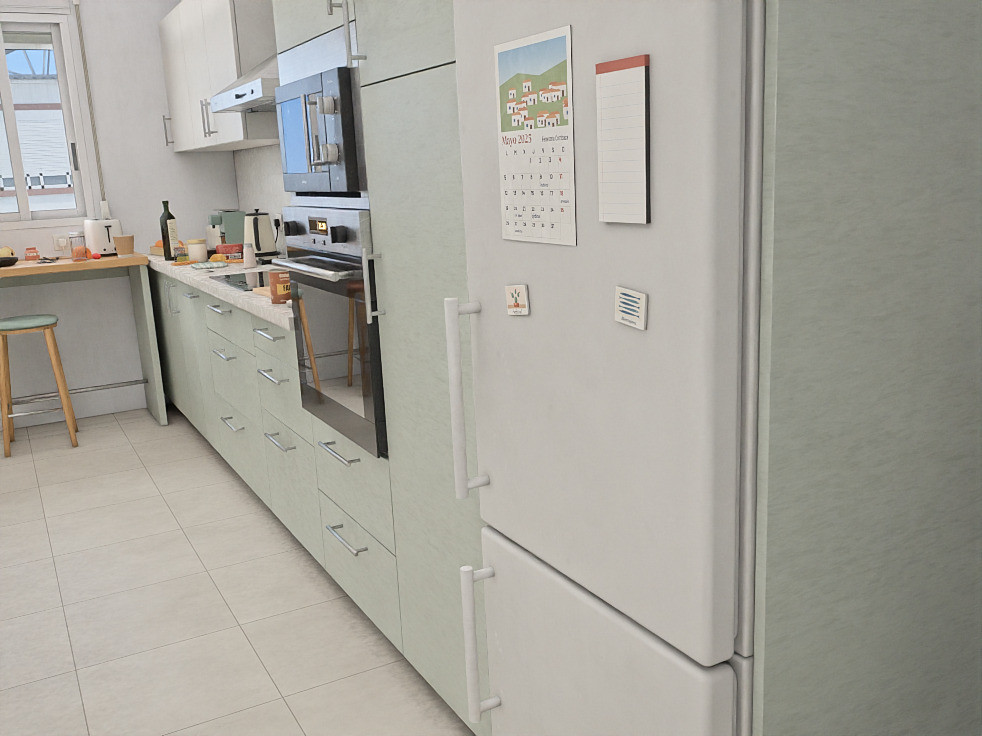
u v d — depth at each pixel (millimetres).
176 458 4381
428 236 1810
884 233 1104
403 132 1841
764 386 1063
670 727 1203
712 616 1108
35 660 2580
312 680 2409
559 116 1216
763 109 1007
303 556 3190
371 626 2678
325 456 2651
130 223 5173
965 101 1133
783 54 979
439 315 1820
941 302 1179
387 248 2005
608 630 1302
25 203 4915
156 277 4904
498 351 1468
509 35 1298
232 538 3380
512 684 1606
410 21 1738
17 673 2515
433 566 2046
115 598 2939
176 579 3057
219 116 4146
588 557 1320
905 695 1293
